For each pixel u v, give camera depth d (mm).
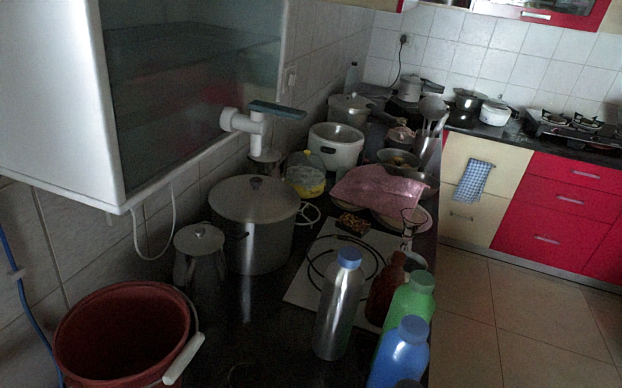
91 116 278
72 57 259
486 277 2387
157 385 542
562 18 2019
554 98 2486
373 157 1669
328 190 1364
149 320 667
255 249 897
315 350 764
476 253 2585
